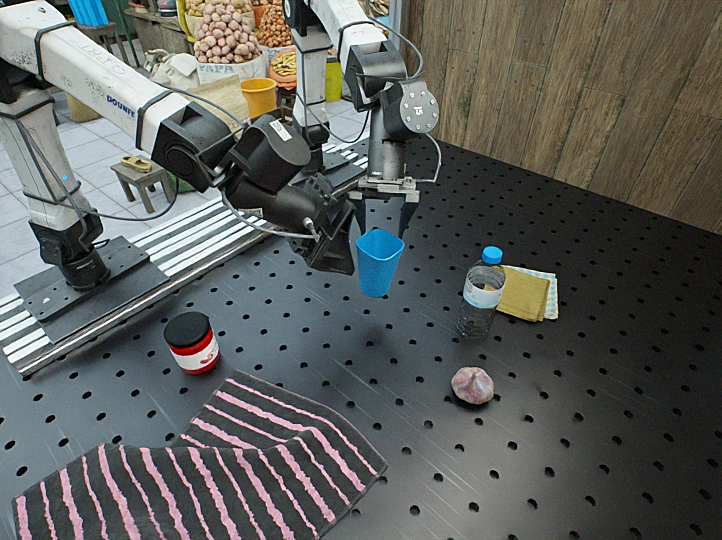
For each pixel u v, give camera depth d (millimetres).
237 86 2816
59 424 580
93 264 693
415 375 635
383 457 541
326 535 475
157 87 462
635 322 711
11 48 423
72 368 650
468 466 531
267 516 486
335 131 3486
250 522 482
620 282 786
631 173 951
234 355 666
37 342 639
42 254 642
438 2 1055
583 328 702
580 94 941
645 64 834
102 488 504
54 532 476
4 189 2814
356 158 1110
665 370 637
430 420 579
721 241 877
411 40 1160
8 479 524
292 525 479
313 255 536
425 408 593
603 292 766
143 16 4328
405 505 498
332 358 660
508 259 839
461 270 815
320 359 659
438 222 939
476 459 538
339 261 575
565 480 517
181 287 786
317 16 715
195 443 553
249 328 708
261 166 446
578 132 984
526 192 1032
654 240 882
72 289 704
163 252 802
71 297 690
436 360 669
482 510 493
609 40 854
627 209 971
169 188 2606
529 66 984
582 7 857
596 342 679
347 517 488
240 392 610
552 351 666
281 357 662
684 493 505
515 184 1062
